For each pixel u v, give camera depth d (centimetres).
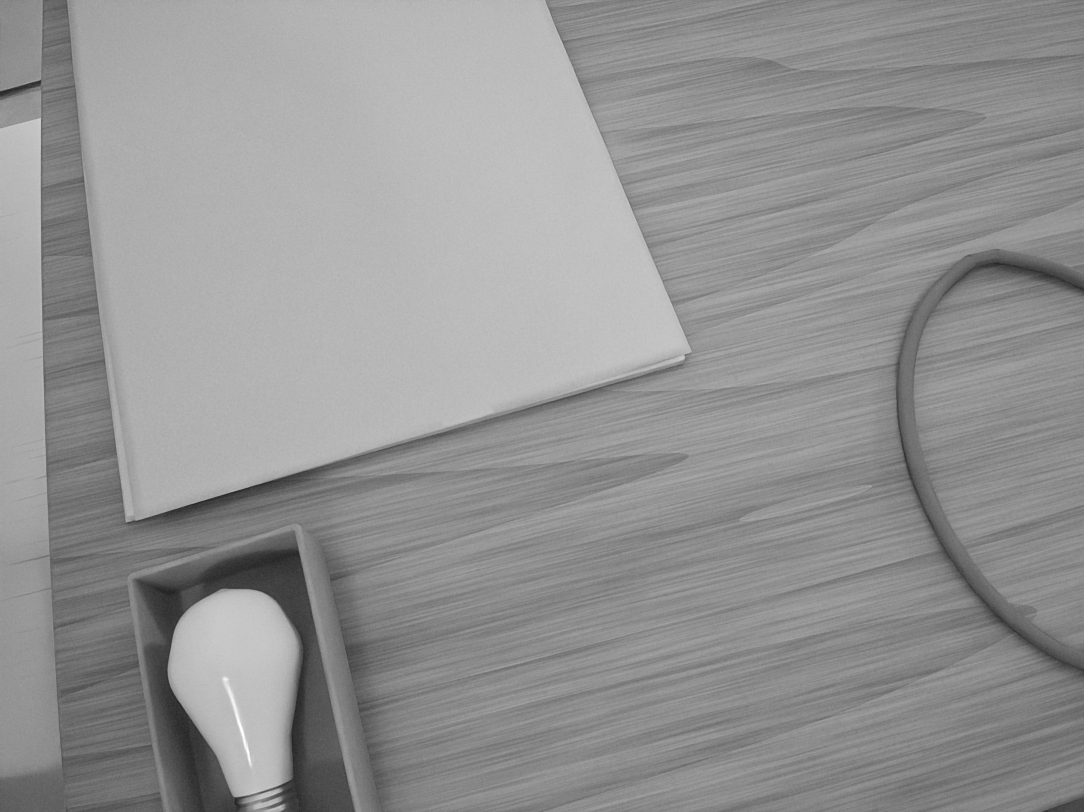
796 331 47.8
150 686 37.7
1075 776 39.2
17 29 156.5
